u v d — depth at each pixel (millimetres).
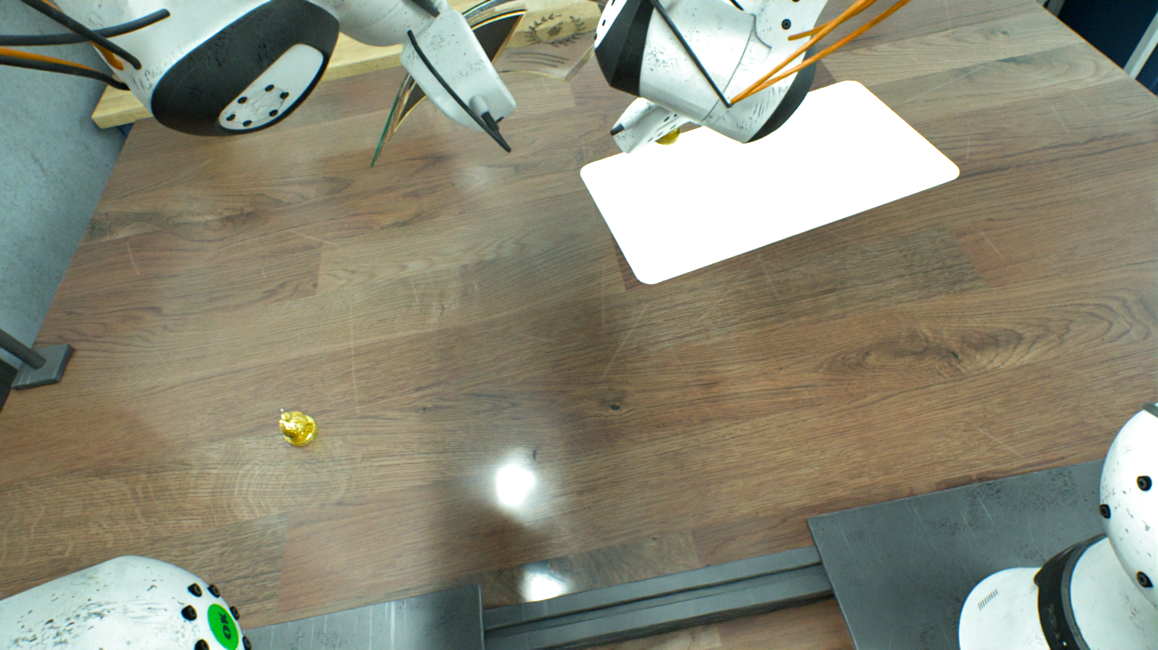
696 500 645
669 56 498
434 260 898
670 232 871
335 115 1151
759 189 900
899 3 437
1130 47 2105
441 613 566
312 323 855
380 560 648
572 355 771
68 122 1262
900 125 944
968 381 686
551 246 885
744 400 706
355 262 915
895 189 867
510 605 606
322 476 714
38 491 749
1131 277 739
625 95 1077
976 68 1004
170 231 1010
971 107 950
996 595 488
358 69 1286
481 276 868
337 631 567
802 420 683
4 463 779
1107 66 968
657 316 790
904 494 623
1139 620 333
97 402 819
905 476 633
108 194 1091
